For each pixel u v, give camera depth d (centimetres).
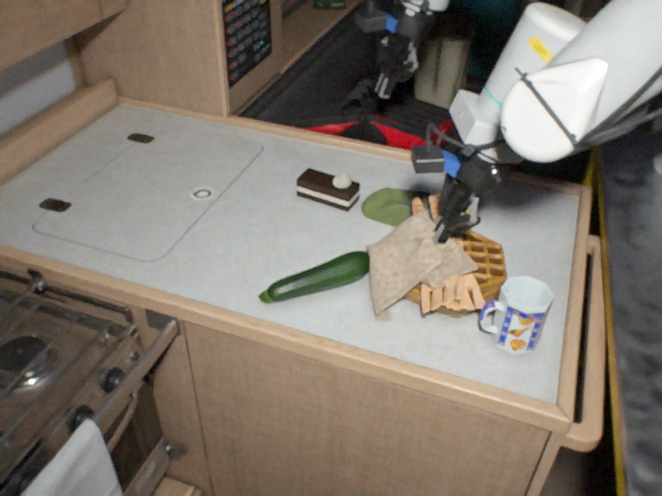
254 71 165.2
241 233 118.5
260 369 102.7
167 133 148.2
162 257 112.8
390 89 118.8
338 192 122.9
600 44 62.8
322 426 106.0
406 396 93.8
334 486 115.9
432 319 101.7
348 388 97.5
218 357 104.9
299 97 181.7
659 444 83.6
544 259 114.5
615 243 117.8
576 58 64.9
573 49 65.5
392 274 101.7
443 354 95.9
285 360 99.0
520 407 86.3
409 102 161.5
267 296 102.6
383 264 103.2
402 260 101.8
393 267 102.1
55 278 107.7
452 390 89.0
